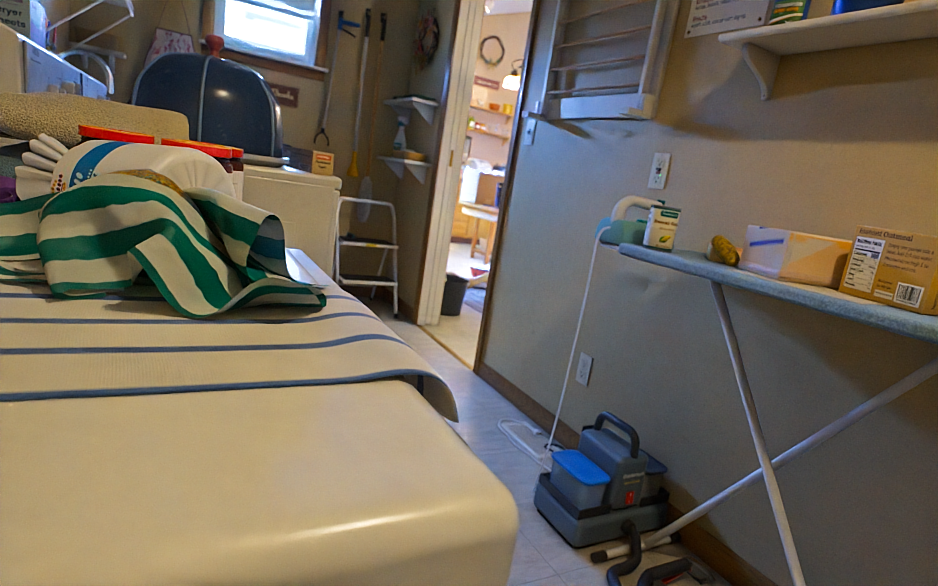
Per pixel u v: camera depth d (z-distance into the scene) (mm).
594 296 2071
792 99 1429
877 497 1232
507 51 8179
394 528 192
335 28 3469
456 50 3179
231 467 204
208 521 173
